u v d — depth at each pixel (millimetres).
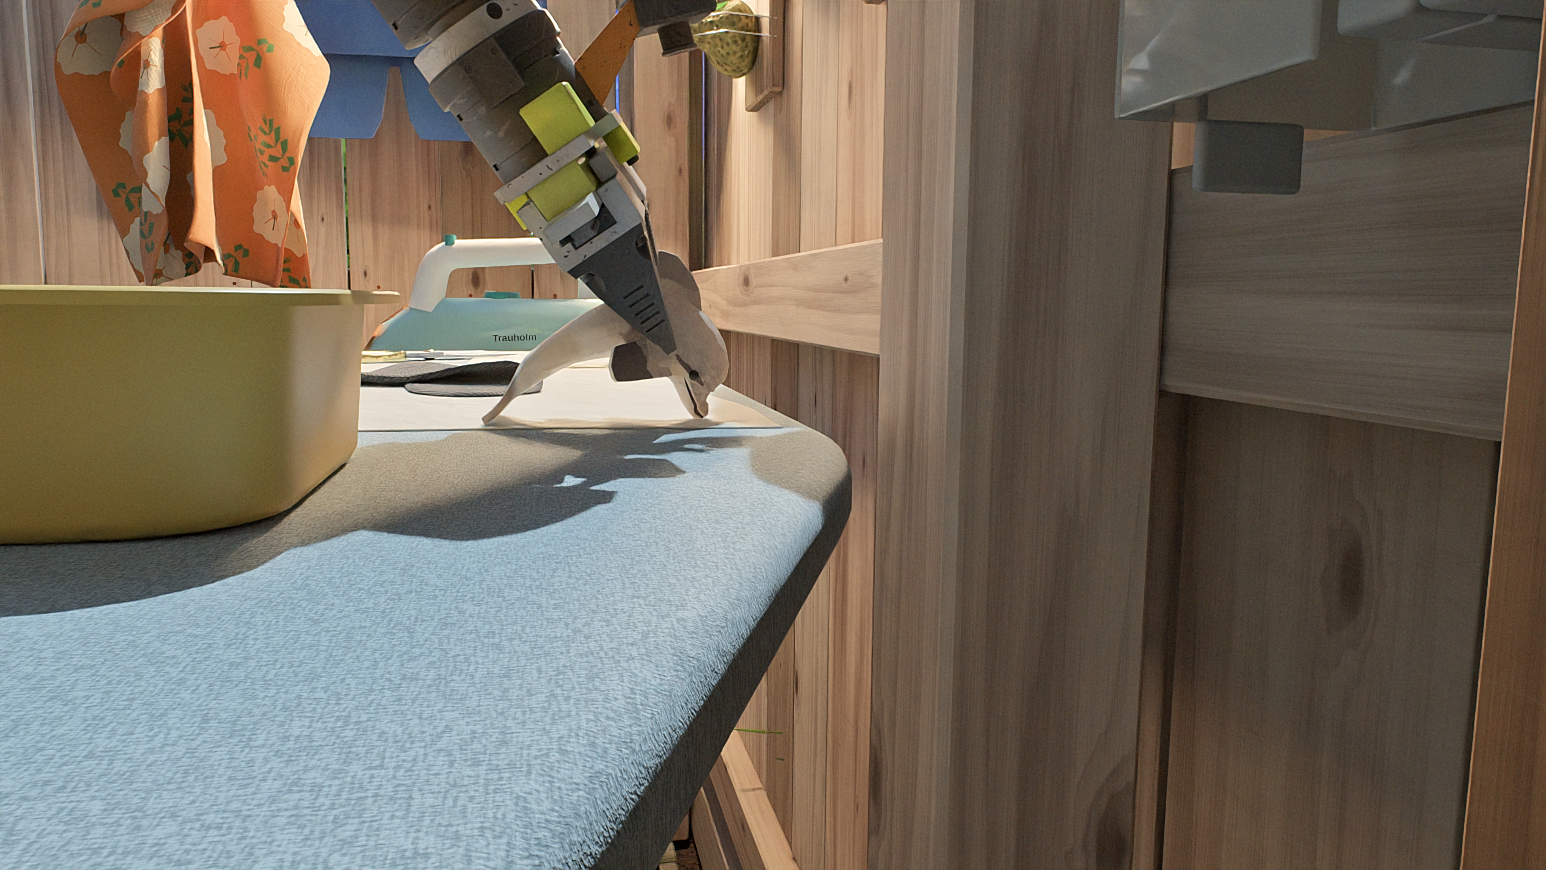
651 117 1644
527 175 402
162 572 219
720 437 442
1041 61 370
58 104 1551
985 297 377
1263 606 402
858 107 904
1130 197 384
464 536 254
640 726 149
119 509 239
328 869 106
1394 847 341
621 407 554
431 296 1158
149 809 118
